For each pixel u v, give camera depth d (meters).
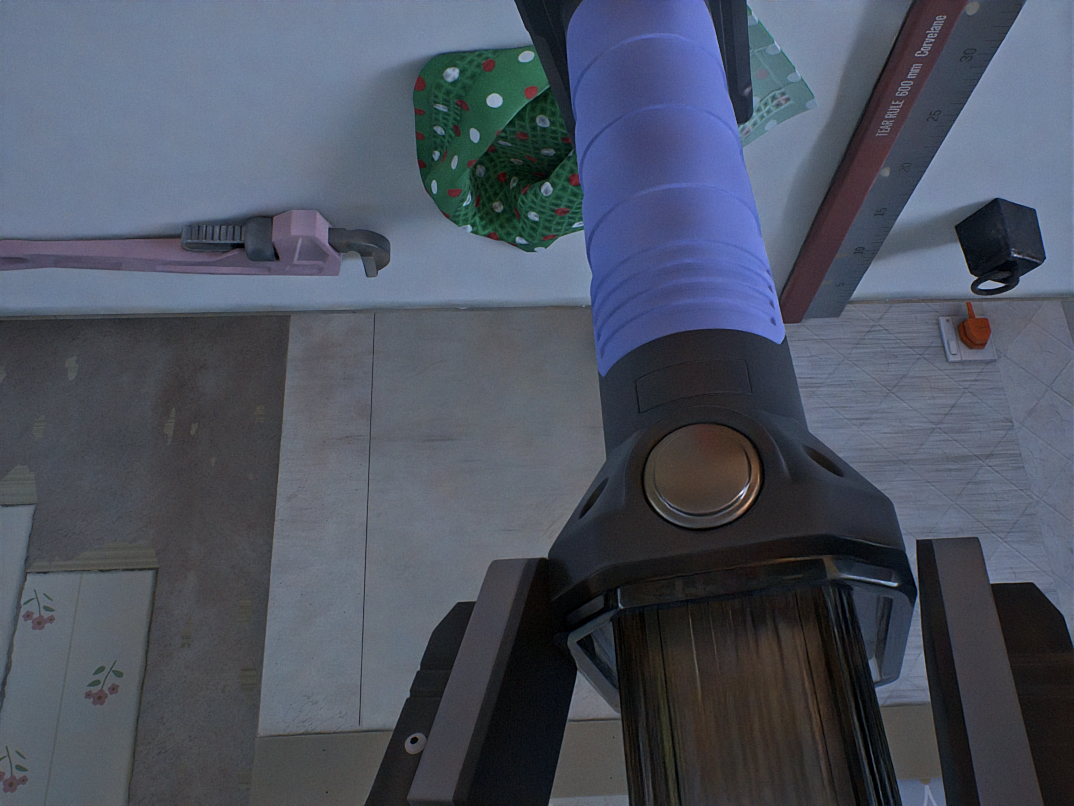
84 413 1.819
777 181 0.617
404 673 1.366
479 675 0.108
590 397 1.560
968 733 0.087
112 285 0.694
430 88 0.496
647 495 0.117
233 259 0.629
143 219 0.620
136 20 0.467
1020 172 0.621
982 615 0.098
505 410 1.543
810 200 0.638
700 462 0.117
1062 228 0.687
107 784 1.557
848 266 0.720
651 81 0.170
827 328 1.637
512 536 1.457
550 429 1.533
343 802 1.282
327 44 0.487
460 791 0.095
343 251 0.632
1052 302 1.683
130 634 1.656
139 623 1.664
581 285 0.728
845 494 0.114
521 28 0.484
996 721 0.088
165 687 1.624
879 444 1.552
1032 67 0.529
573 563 0.120
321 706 1.342
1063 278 0.756
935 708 0.107
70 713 1.598
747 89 0.245
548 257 0.689
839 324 1.641
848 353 1.619
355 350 1.573
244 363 1.879
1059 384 1.616
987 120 0.570
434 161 0.567
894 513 0.118
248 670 1.642
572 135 0.254
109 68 0.495
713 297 0.143
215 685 1.629
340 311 0.749
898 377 1.605
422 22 0.477
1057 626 0.099
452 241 0.663
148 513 1.746
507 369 1.573
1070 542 1.500
